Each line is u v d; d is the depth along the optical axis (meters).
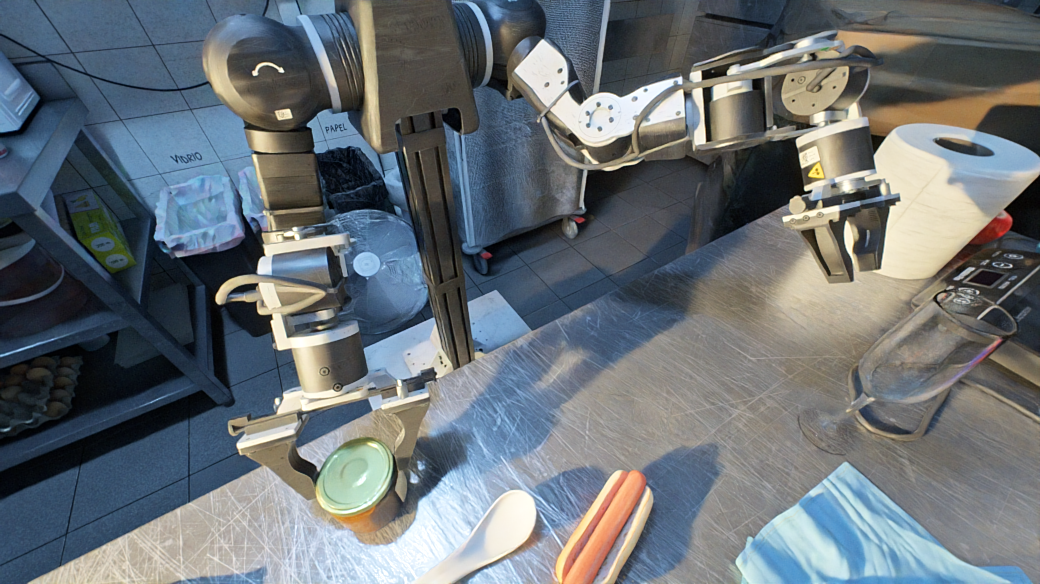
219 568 0.351
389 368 0.955
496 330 1.048
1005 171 0.517
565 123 0.444
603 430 0.450
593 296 1.815
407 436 0.360
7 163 0.853
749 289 0.629
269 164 0.419
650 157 0.453
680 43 2.438
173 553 0.359
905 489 0.406
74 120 1.105
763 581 0.336
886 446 0.440
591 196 2.489
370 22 0.385
